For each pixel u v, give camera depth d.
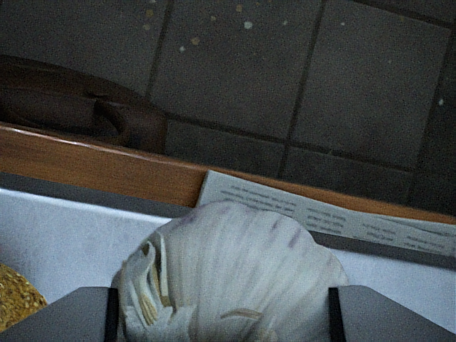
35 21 1.402
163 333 0.256
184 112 1.497
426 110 1.639
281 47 1.534
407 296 0.510
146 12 1.454
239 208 0.280
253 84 1.527
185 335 0.256
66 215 0.443
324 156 1.587
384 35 1.591
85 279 0.450
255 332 0.263
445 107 1.649
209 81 1.503
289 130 1.562
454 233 0.899
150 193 0.802
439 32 1.625
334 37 1.562
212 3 1.486
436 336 0.246
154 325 0.257
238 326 0.263
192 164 0.813
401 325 0.250
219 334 0.264
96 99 1.244
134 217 0.454
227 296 0.263
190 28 1.480
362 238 0.861
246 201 0.818
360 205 0.869
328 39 1.559
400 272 0.506
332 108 1.580
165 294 0.260
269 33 1.524
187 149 1.507
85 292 0.264
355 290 0.266
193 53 1.487
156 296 0.259
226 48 1.504
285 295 0.263
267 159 1.554
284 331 0.263
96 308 0.257
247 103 1.529
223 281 0.264
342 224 0.852
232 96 1.519
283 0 1.523
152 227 0.457
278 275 0.264
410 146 1.639
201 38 1.488
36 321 0.251
